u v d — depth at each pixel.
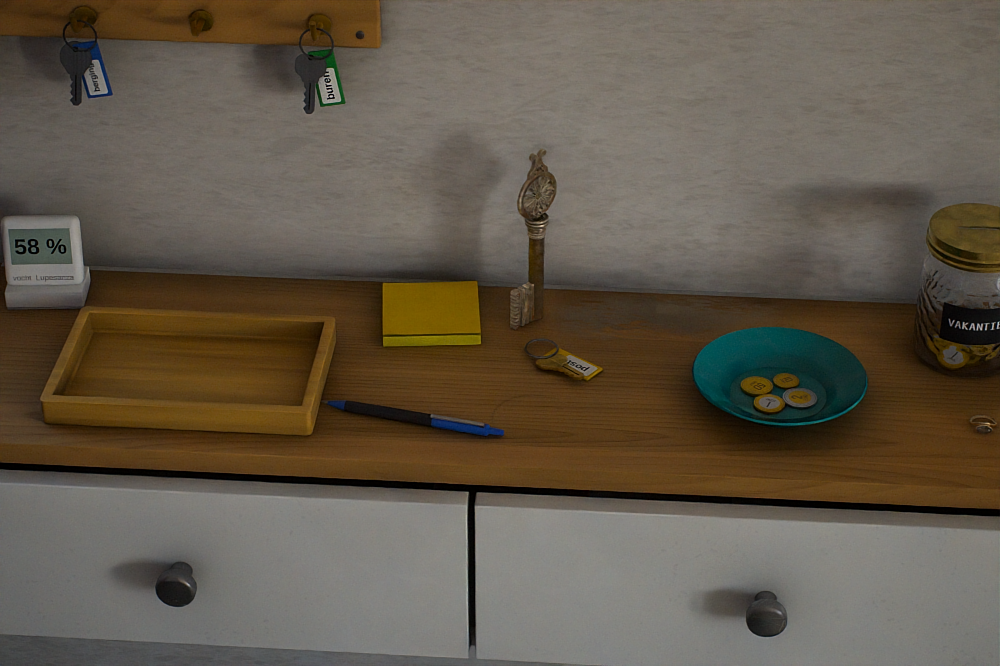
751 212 1.679
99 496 1.539
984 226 1.587
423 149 1.671
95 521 1.552
